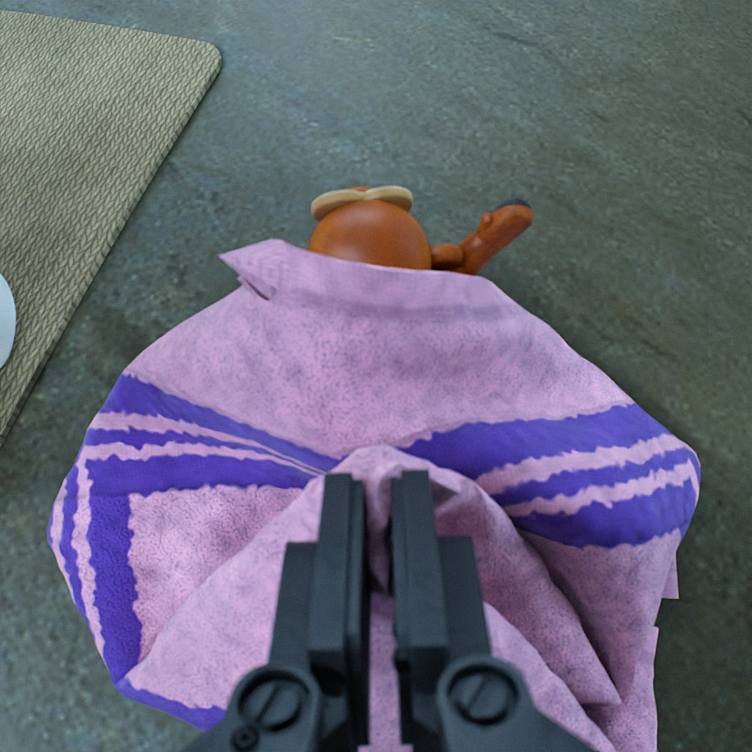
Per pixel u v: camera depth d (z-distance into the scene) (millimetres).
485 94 296
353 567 96
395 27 315
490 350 163
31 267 260
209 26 319
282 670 83
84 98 296
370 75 302
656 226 266
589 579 175
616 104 293
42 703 199
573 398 194
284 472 200
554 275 258
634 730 179
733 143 284
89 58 307
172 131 286
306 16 320
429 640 83
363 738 97
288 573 104
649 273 258
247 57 309
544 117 290
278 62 307
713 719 194
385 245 138
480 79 300
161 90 297
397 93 297
